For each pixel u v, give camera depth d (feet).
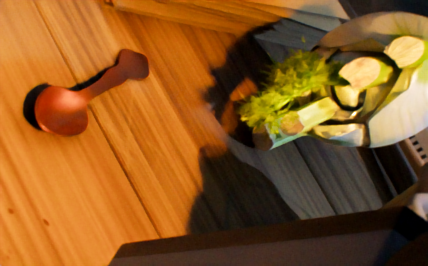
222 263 0.212
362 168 2.004
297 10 1.972
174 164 1.489
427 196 1.219
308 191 1.766
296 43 2.110
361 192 1.934
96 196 1.303
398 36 1.676
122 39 1.584
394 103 1.644
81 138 1.352
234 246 0.214
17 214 1.168
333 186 1.855
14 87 1.303
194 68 1.710
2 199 1.163
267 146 1.680
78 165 1.312
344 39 1.716
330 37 1.766
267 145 1.678
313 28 2.053
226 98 1.734
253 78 1.861
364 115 1.685
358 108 1.740
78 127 1.332
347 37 1.716
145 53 1.613
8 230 1.141
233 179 1.594
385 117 1.684
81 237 1.233
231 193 1.565
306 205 1.730
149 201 1.387
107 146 1.387
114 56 1.537
